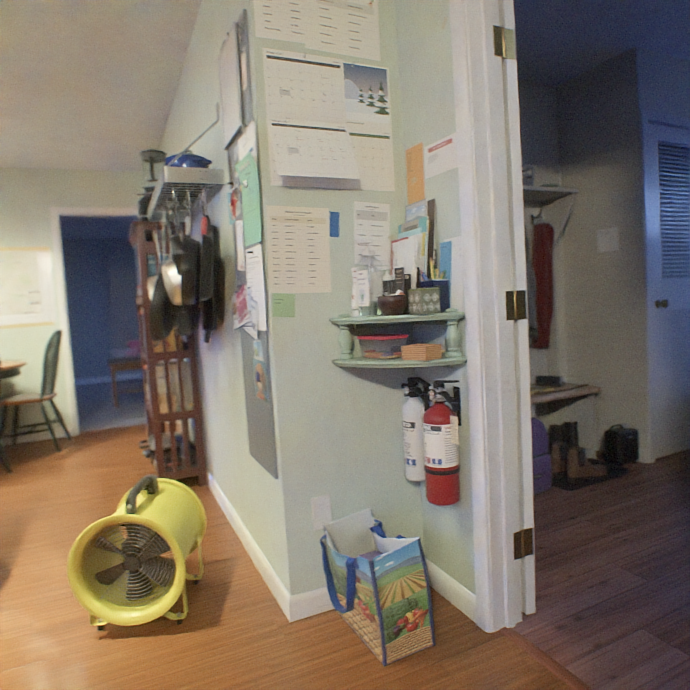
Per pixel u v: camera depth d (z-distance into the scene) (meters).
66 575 2.116
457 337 1.594
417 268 1.670
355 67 1.752
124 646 1.632
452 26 1.509
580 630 1.579
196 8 2.310
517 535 1.623
